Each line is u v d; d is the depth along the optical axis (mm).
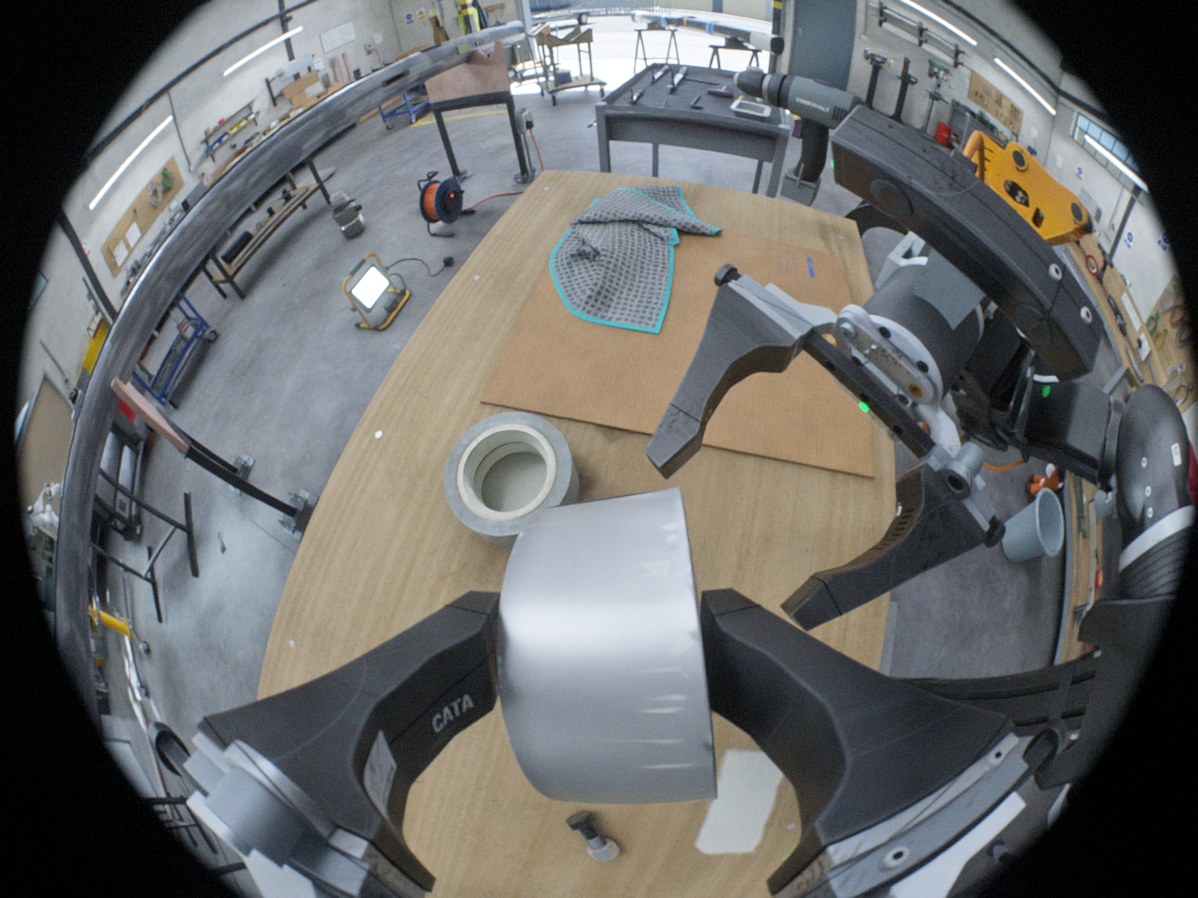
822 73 3659
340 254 2169
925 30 1658
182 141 1441
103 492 836
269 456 1448
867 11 2124
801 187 470
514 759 251
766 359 161
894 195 96
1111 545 772
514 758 252
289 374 1678
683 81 1100
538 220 575
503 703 81
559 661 83
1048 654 719
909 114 3493
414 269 1959
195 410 1658
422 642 73
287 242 2455
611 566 96
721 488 355
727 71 1185
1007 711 137
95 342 938
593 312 454
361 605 316
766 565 319
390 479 377
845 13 2406
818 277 479
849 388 151
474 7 2966
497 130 2977
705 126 809
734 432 376
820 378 401
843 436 366
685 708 73
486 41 1544
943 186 79
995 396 196
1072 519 842
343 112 1027
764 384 400
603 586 92
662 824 217
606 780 75
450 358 447
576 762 75
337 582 326
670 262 495
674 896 167
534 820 222
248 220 3123
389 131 3611
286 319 1909
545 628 88
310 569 332
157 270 538
